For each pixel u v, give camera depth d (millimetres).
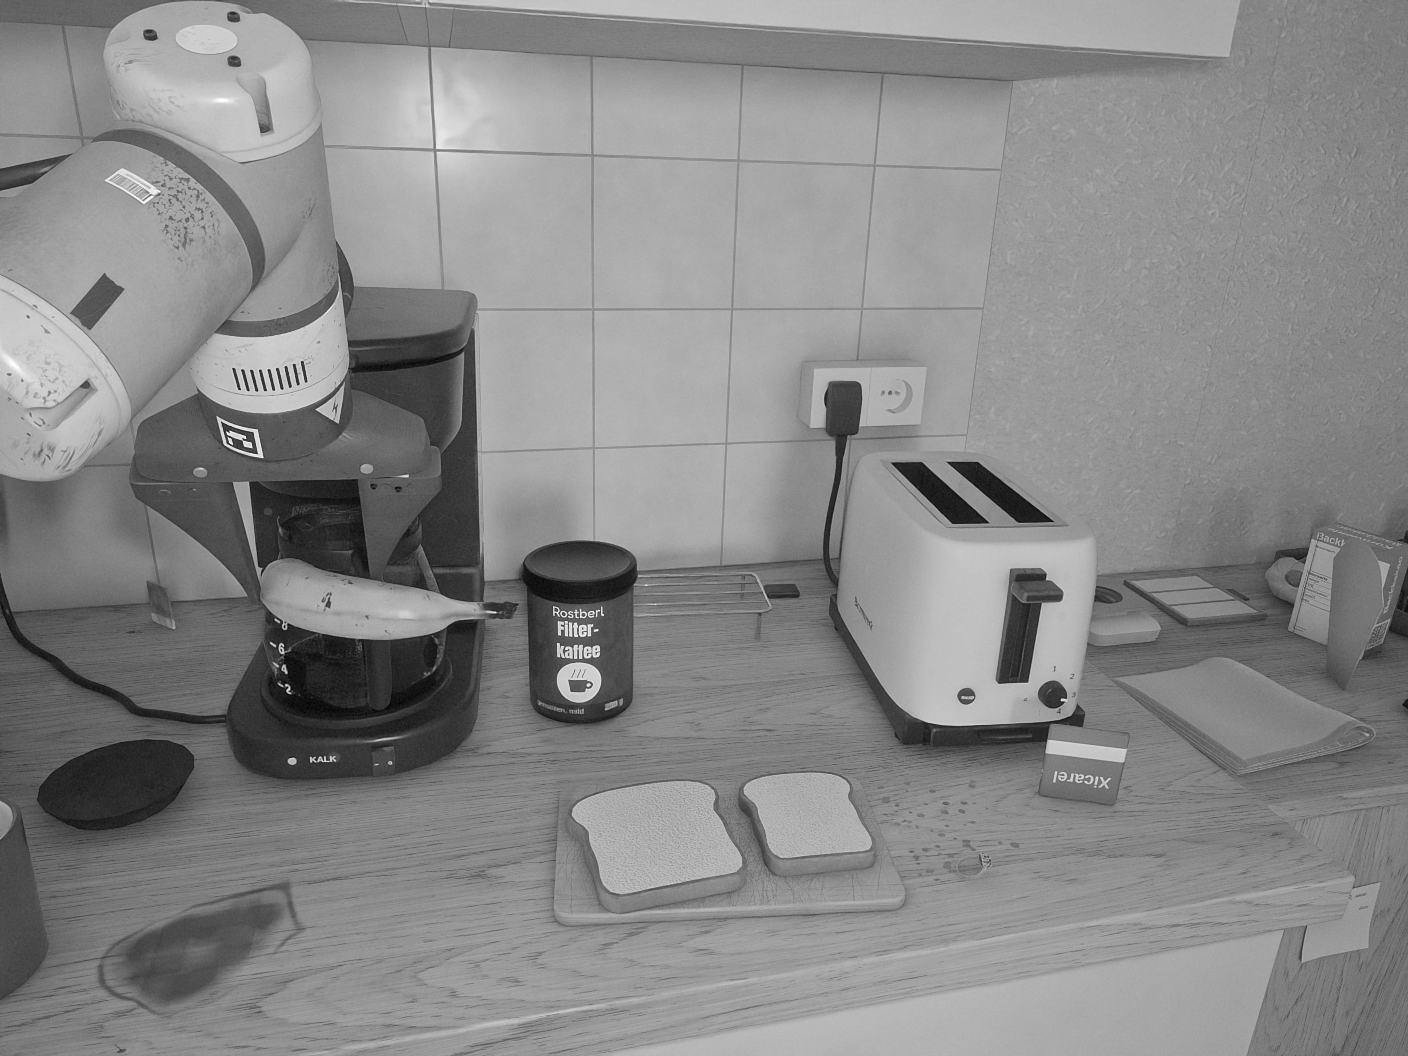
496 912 642
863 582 922
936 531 792
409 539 762
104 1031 547
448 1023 560
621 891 632
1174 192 1169
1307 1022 1010
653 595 1033
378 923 629
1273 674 1089
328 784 762
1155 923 668
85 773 726
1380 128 1207
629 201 1015
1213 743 933
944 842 723
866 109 1041
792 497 1178
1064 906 666
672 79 985
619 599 825
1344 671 1059
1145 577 1332
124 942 607
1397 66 1183
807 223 1068
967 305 1147
